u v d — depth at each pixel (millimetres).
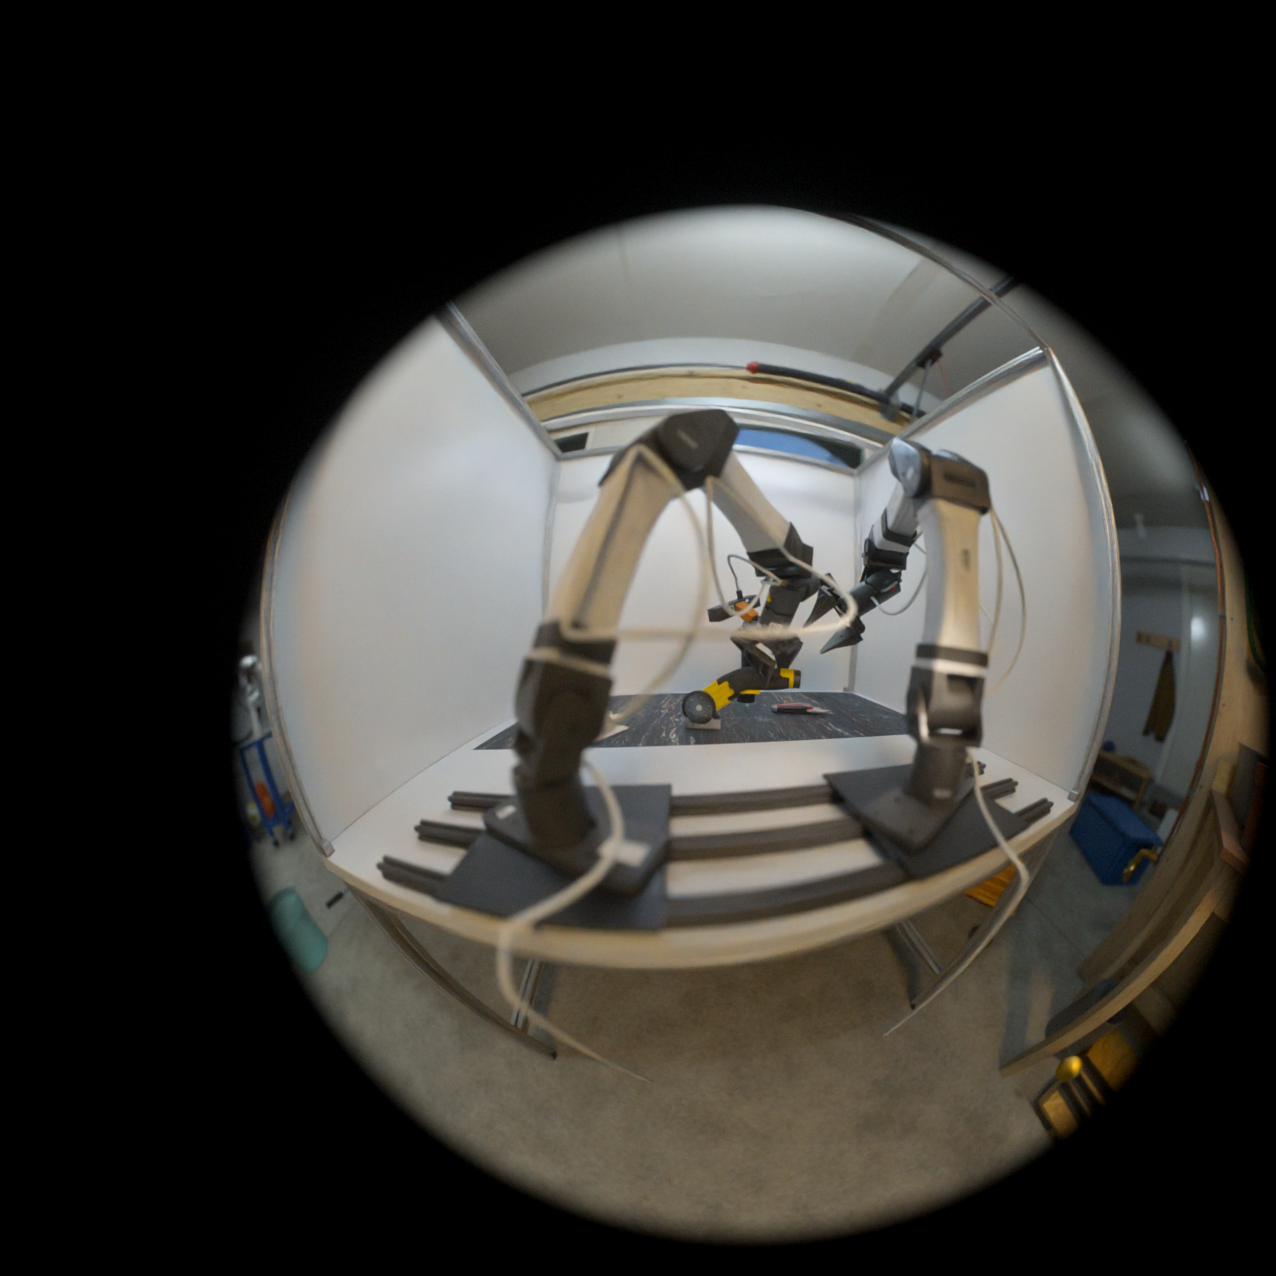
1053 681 344
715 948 165
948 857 200
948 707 249
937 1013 495
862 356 635
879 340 487
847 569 975
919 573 676
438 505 239
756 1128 241
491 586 498
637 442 150
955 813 262
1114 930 292
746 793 326
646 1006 583
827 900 186
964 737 270
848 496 879
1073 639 289
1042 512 272
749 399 779
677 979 696
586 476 683
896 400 727
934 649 244
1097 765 1566
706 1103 309
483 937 130
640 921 149
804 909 185
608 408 639
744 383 739
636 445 150
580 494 704
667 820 260
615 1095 281
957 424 356
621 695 928
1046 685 361
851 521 915
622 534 187
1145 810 810
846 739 570
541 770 162
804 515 882
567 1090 247
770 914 181
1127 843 569
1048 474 218
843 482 857
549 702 169
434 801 247
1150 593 725
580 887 146
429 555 267
